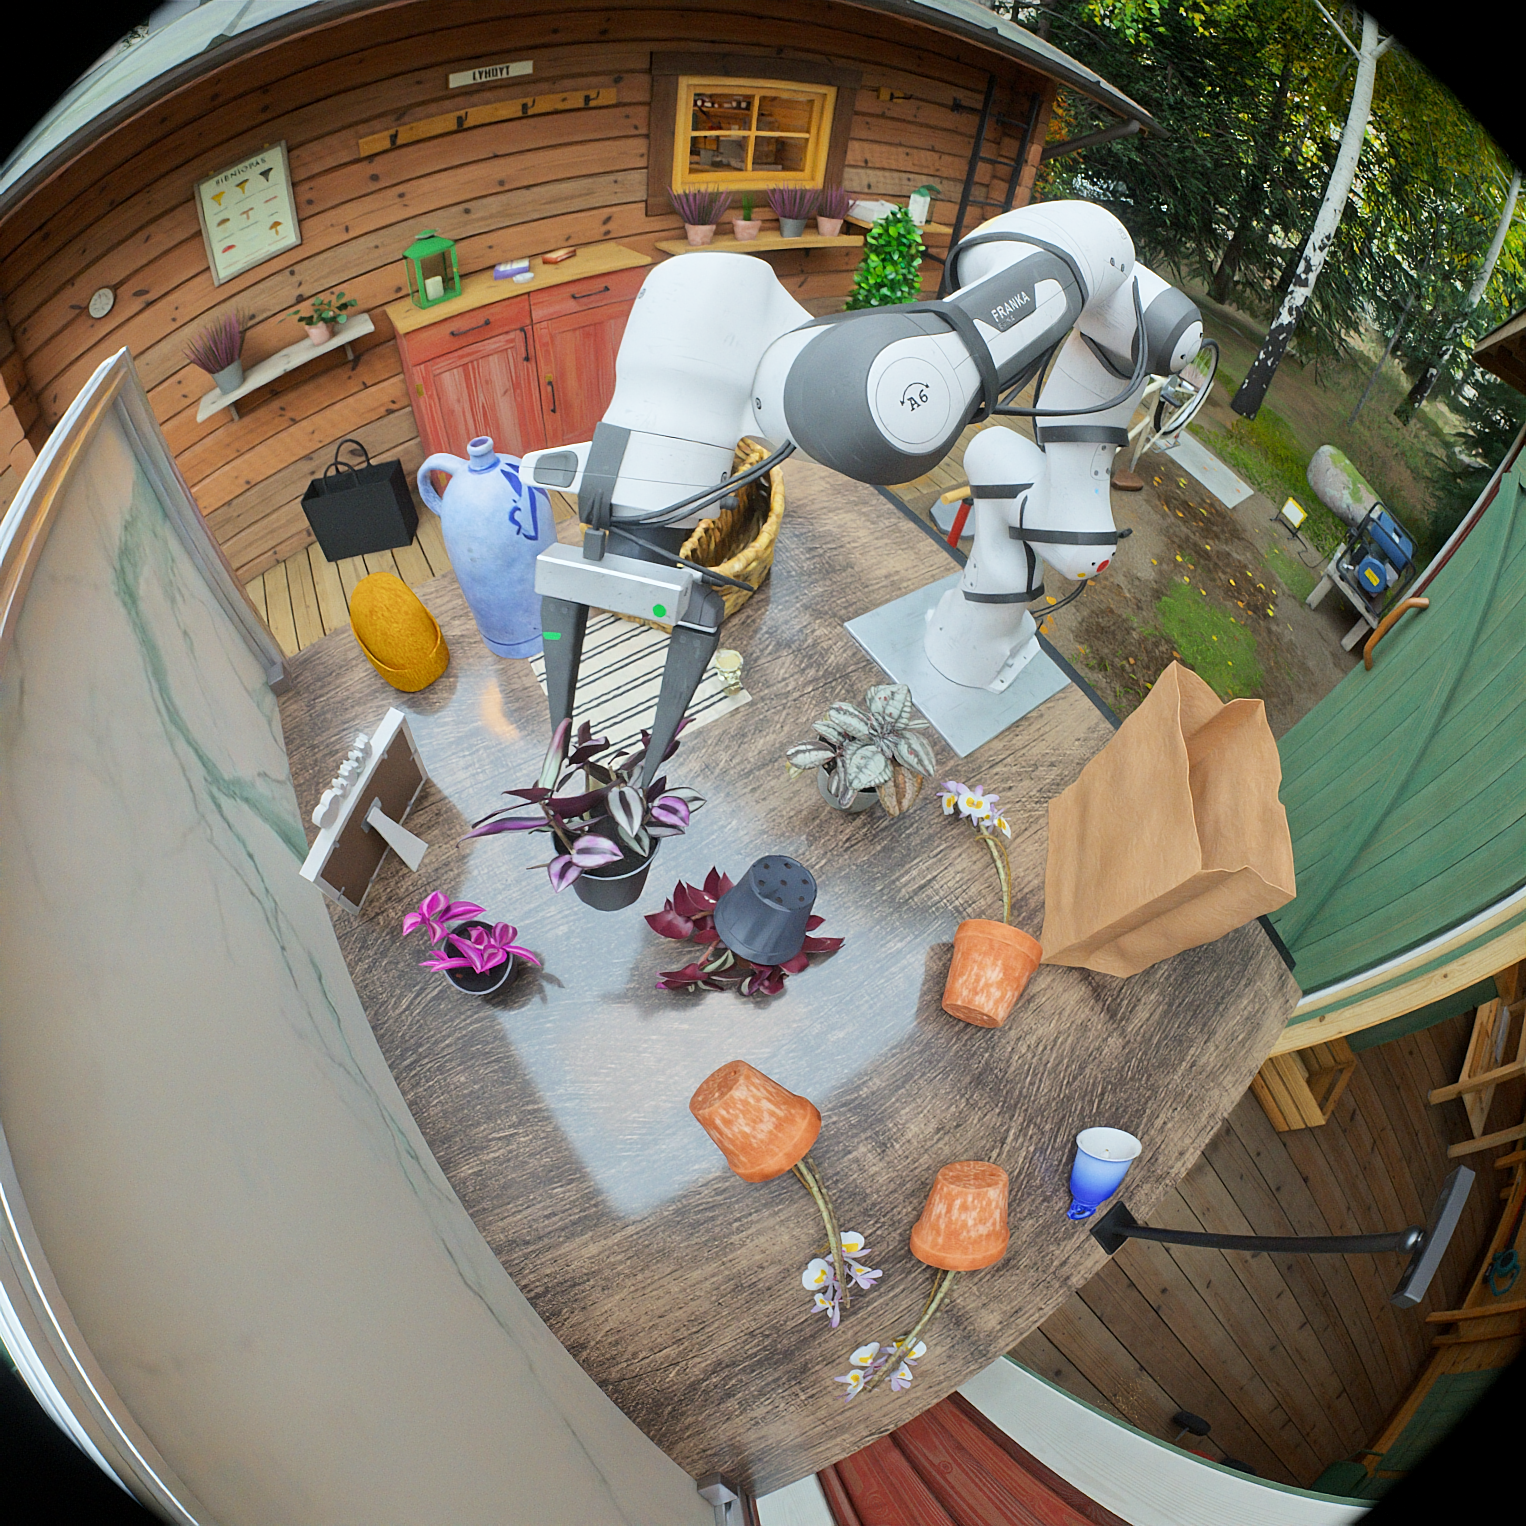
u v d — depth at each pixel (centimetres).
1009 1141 68.5
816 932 81.1
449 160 128.3
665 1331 53.9
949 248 264.3
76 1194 10.6
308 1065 46.9
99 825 29.0
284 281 127.4
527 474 36.6
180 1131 23.2
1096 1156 59.8
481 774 87.5
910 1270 59.7
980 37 105.7
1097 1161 59.9
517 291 167.8
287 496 197.2
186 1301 13.0
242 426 159.2
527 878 81.0
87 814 27.6
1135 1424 85.8
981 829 85.9
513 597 85.3
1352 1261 102.0
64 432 24.3
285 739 86.7
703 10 109.7
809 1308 56.8
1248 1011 77.6
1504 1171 93.8
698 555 95.6
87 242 49.0
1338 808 116.8
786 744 94.1
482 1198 59.9
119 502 41.1
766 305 32.8
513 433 219.0
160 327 101.9
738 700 97.0
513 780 87.5
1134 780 66.5
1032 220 33.3
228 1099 30.9
